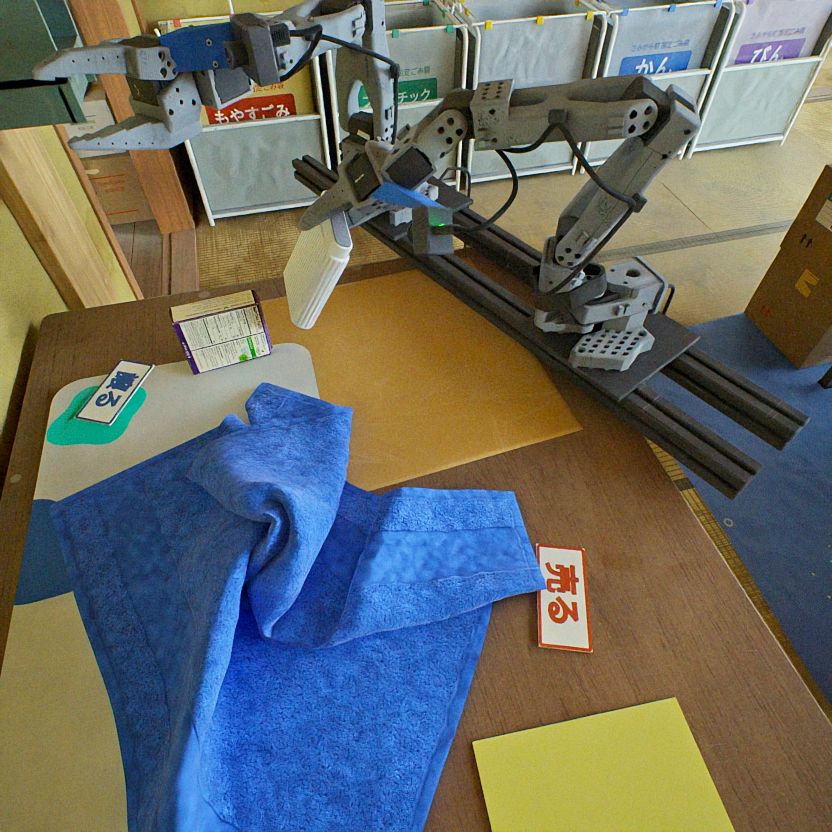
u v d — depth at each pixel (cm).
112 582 45.9
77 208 91.4
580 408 58.3
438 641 43.2
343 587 44.1
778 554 125.1
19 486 52.5
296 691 40.7
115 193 199.5
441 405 58.5
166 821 33.5
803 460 141.1
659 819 36.4
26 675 41.8
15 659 42.5
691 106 41.7
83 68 37.0
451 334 65.2
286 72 48.8
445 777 38.0
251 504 43.0
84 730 39.5
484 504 49.5
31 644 43.2
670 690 41.3
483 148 43.8
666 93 41.9
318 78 178.9
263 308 68.2
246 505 43.1
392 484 52.5
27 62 59.0
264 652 42.4
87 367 62.1
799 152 242.2
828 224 141.8
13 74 59.4
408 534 45.6
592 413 57.9
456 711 40.1
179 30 39.6
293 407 57.5
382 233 76.1
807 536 127.8
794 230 151.5
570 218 50.7
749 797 37.2
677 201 217.7
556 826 36.1
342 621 41.9
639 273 55.0
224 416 57.4
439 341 64.5
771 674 42.0
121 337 65.1
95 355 63.3
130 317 67.3
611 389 55.0
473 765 38.4
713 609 45.1
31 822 36.2
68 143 38.7
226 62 41.0
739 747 39.0
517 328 61.2
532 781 37.7
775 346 166.9
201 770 36.6
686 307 178.4
